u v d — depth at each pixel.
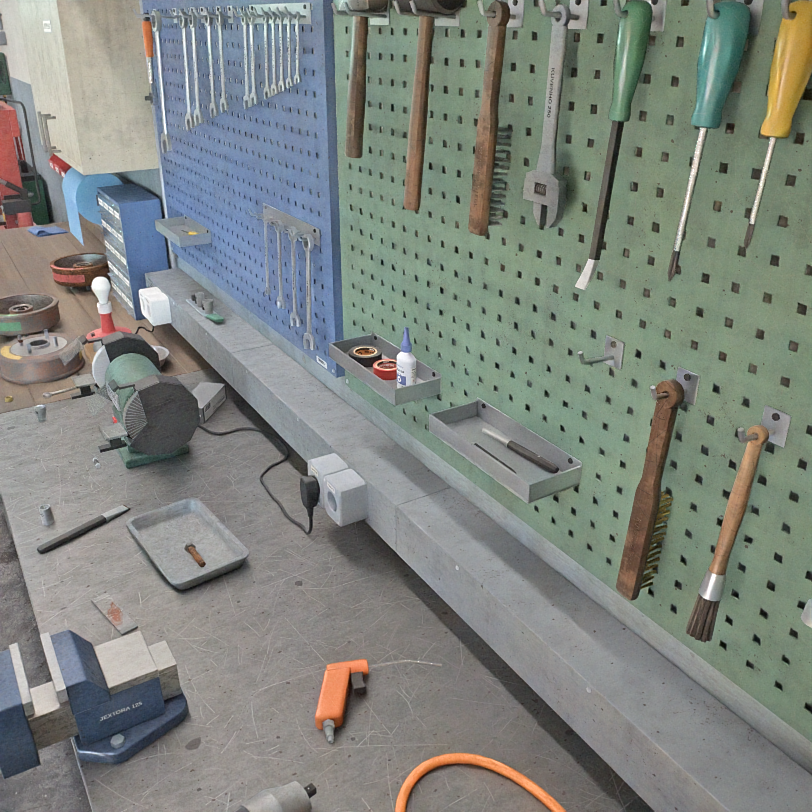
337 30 1.372
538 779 1.086
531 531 1.253
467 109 1.114
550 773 1.095
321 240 1.620
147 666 1.124
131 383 1.686
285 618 1.379
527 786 1.064
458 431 1.222
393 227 1.363
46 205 5.112
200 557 1.506
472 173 1.138
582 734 1.047
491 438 1.202
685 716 0.959
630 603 1.056
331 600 1.422
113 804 1.045
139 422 1.720
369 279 1.481
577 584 1.182
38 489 1.748
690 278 0.852
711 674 0.986
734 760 0.900
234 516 1.659
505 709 1.198
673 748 0.916
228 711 1.192
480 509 1.370
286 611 1.395
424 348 1.366
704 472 0.896
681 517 0.942
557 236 1.016
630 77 0.810
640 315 0.926
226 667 1.273
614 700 0.982
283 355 1.978
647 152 0.862
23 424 2.026
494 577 1.200
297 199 1.676
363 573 1.492
